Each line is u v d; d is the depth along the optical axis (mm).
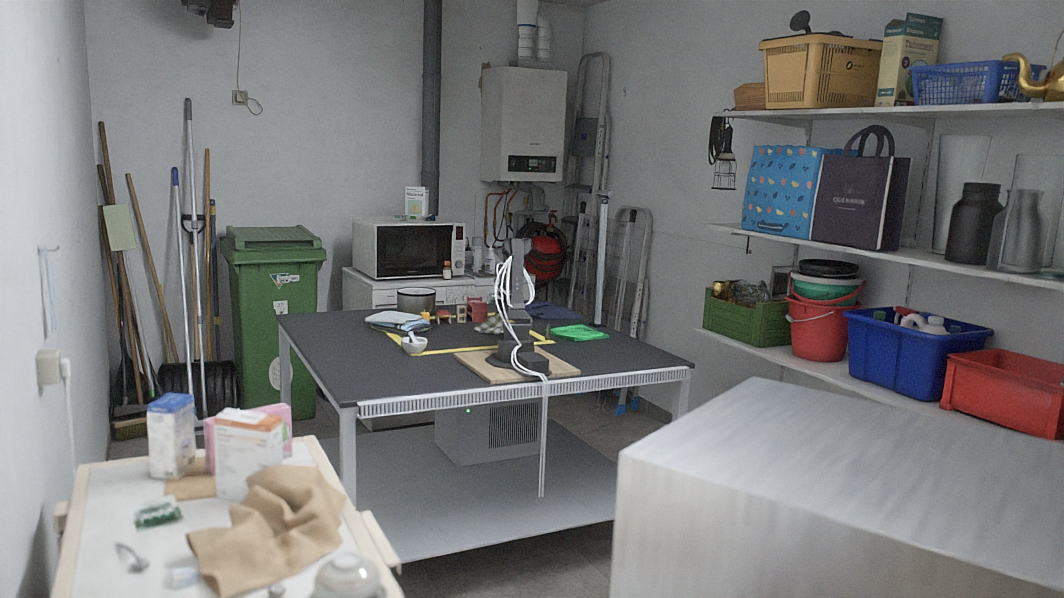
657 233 4569
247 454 1565
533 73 4774
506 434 3392
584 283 4952
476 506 2965
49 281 1913
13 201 1595
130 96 4149
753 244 3862
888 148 2834
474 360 2752
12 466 1427
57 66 2574
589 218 5268
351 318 3387
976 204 2485
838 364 3153
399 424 4291
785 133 3631
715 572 1286
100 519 1513
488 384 2542
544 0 5017
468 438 3312
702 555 1297
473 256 4612
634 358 2931
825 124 3414
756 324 3366
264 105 4450
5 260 1472
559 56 5196
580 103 5212
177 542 1440
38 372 1766
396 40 4704
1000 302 2748
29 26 1972
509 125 4772
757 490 1237
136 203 4229
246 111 4415
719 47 4014
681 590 1331
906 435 1511
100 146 4134
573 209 5380
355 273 4361
